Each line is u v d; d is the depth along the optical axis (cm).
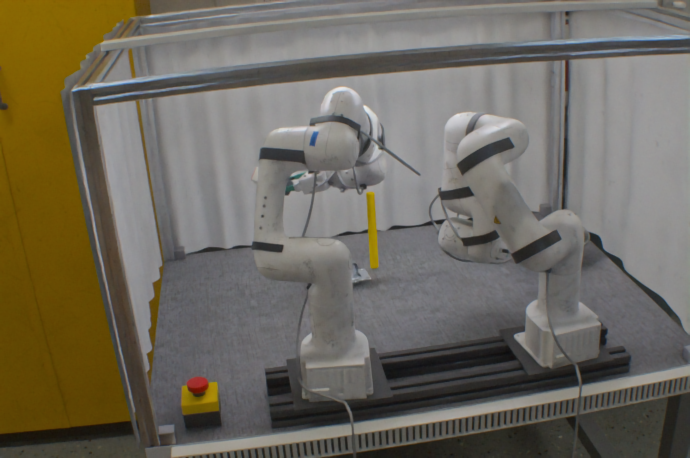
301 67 118.9
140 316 169.7
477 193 139.7
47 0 201.5
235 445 141.7
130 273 165.5
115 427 263.5
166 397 156.5
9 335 237.9
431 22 207.3
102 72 127.4
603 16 189.5
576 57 124.3
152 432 140.4
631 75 179.9
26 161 217.8
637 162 179.7
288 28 149.4
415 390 146.6
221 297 195.2
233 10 193.3
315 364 142.2
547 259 136.6
